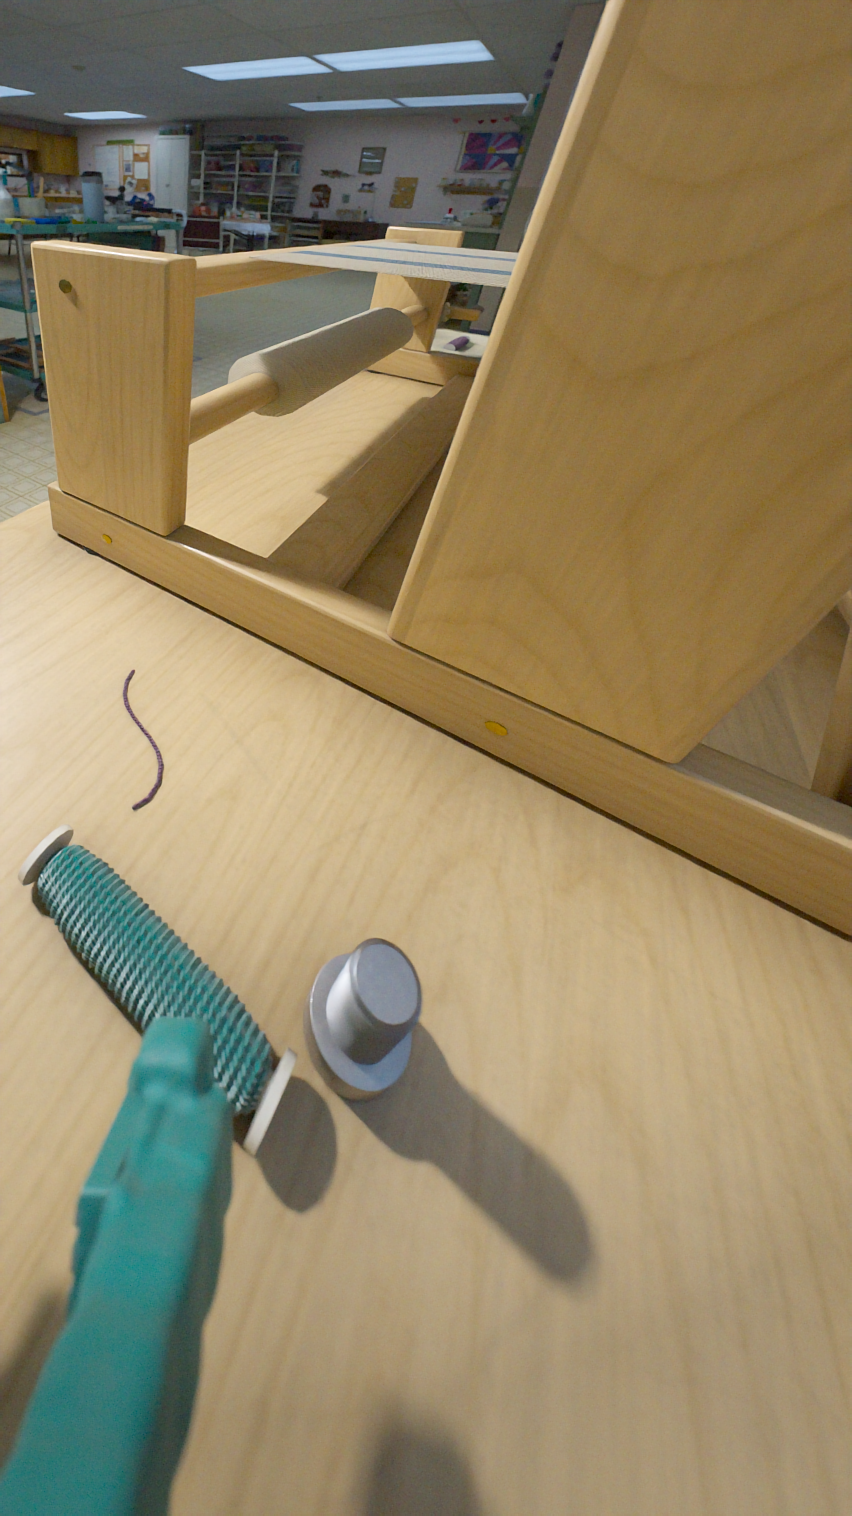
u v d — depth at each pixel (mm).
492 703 244
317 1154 149
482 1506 110
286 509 459
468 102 5365
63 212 2281
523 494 197
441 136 6196
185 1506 108
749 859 207
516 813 236
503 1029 174
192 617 336
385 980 146
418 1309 129
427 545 229
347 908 201
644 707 205
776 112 127
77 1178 144
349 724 272
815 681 313
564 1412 119
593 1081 164
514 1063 167
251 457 548
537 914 202
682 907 207
